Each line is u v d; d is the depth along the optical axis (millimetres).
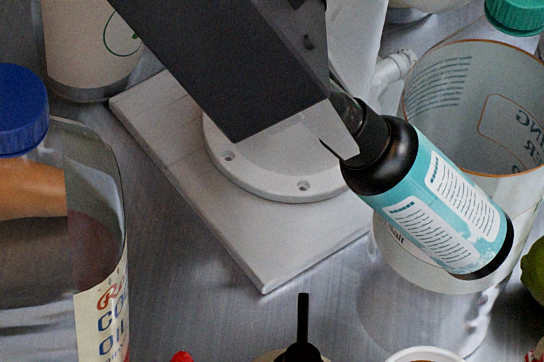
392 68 994
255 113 549
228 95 543
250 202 966
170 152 985
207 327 923
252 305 934
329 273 951
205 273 946
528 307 946
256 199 967
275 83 539
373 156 622
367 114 615
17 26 1053
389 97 1023
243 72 535
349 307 938
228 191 970
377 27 876
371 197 634
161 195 978
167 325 922
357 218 964
